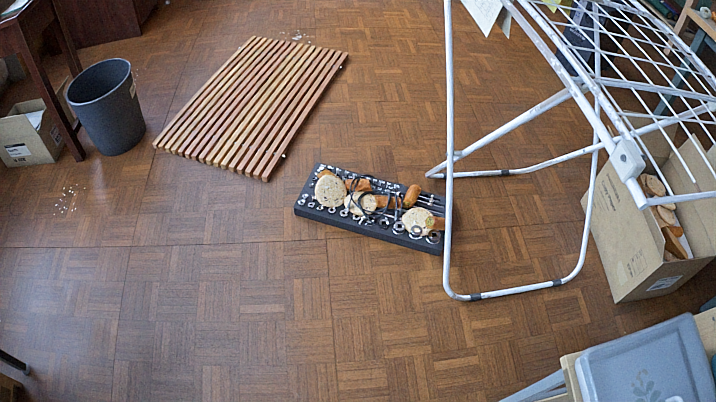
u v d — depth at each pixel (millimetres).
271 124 1451
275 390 925
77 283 1036
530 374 973
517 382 959
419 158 1422
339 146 1435
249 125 1443
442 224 1166
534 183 1389
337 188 1225
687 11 959
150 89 1606
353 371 971
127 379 888
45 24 975
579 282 1150
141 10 1826
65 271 1054
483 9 775
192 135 1402
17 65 1614
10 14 796
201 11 2068
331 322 1049
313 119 1514
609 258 1156
